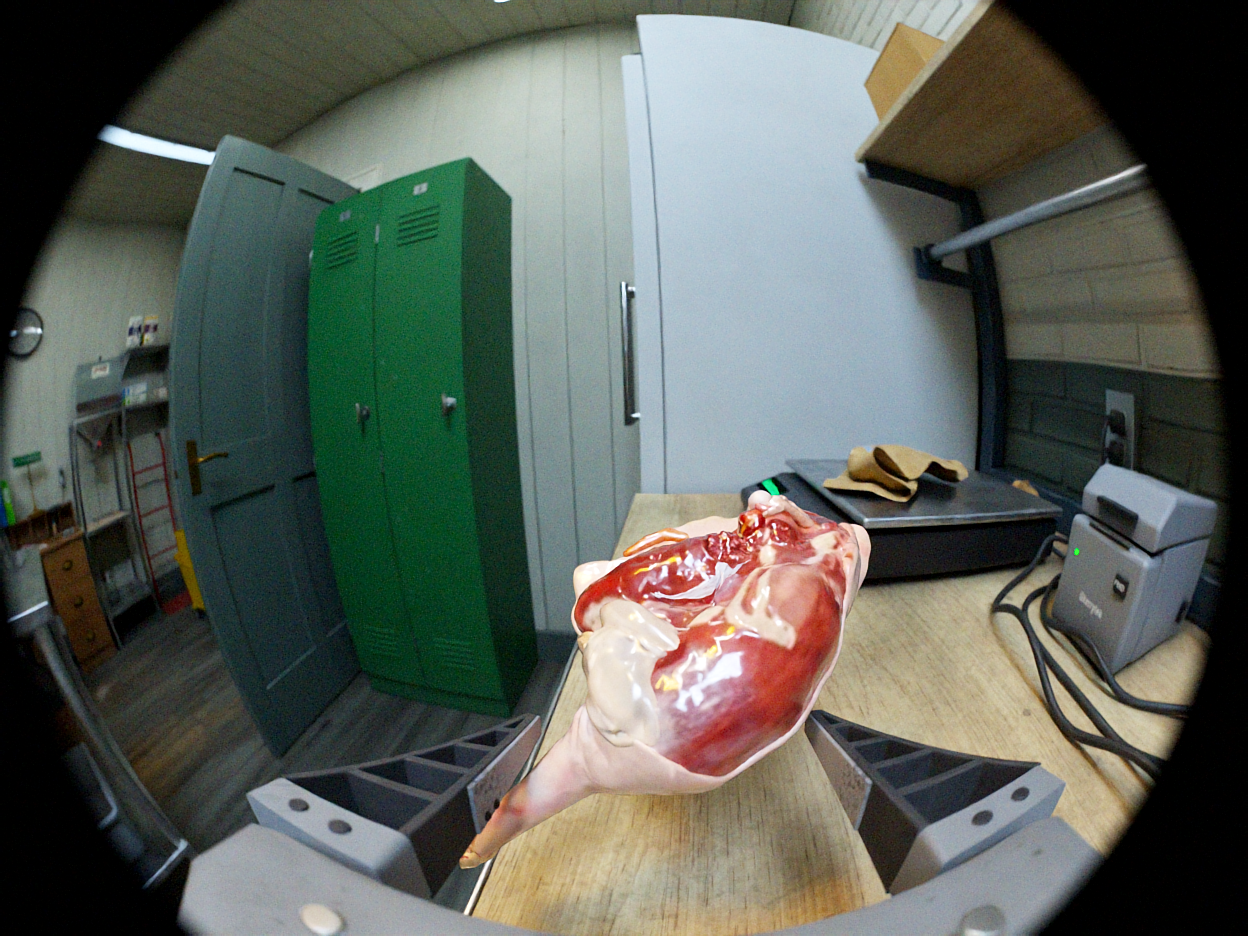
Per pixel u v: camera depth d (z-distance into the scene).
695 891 0.116
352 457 1.244
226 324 0.903
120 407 1.207
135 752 0.503
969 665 0.219
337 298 1.142
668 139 0.629
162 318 1.694
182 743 0.765
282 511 1.226
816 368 0.689
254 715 0.924
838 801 0.149
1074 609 0.185
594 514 1.601
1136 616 0.096
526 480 1.608
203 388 0.848
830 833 0.131
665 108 0.612
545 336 1.489
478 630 1.308
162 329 1.726
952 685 0.206
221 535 0.941
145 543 1.602
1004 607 0.231
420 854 0.051
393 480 1.238
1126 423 0.218
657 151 0.638
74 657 0.625
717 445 0.740
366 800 0.067
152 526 1.799
